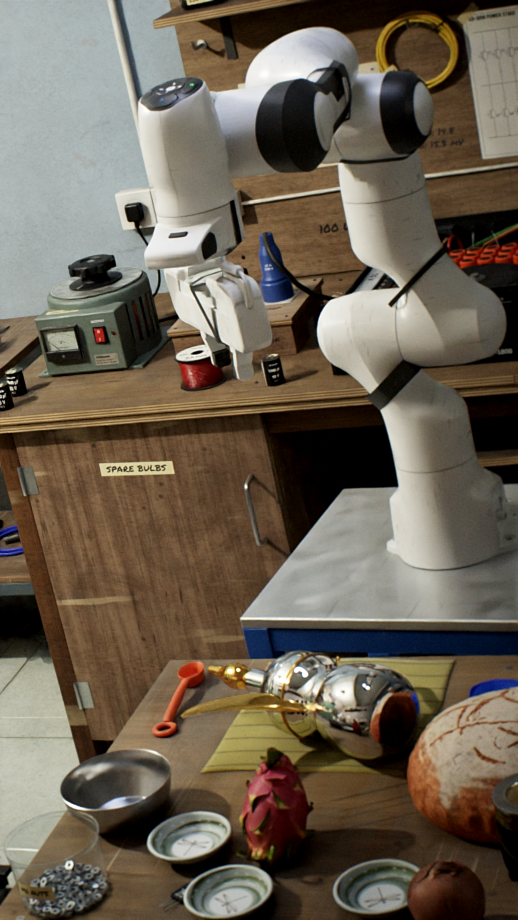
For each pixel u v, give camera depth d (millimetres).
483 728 2056
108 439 3779
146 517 3810
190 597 3837
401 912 1921
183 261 1962
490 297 2496
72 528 3894
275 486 3663
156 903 2065
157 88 2004
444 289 2488
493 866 1979
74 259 4493
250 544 3733
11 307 4614
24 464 3885
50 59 4328
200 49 4148
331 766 2243
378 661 2460
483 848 2014
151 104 1978
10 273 4580
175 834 2168
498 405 3430
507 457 3492
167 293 4396
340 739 2201
